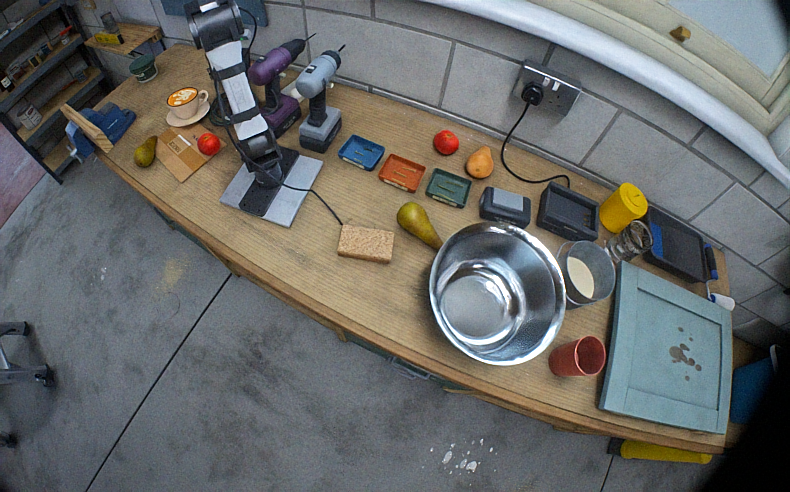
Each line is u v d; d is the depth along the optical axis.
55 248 1.545
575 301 0.479
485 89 0.732
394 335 0.531
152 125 0.892
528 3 0.569
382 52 0.809
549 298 0.455
